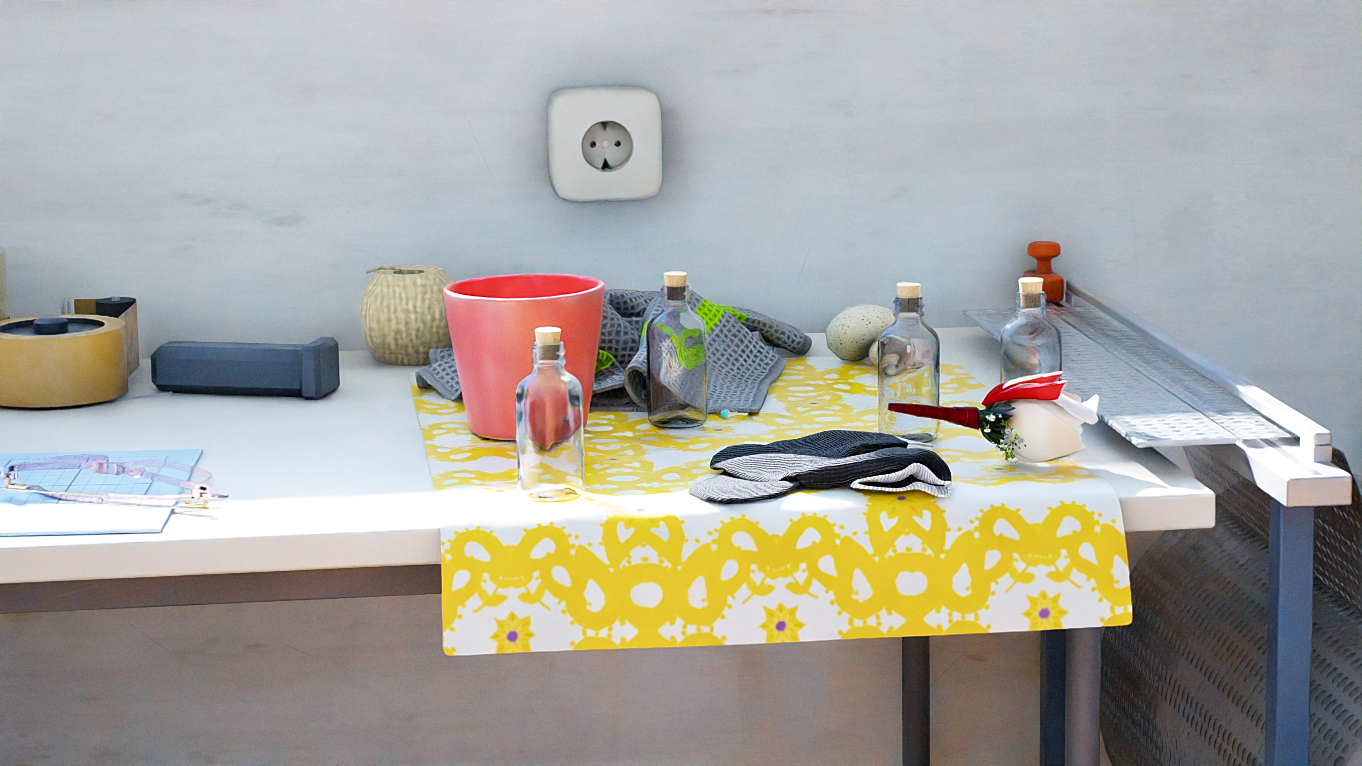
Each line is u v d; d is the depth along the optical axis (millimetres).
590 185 2343
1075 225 2440
